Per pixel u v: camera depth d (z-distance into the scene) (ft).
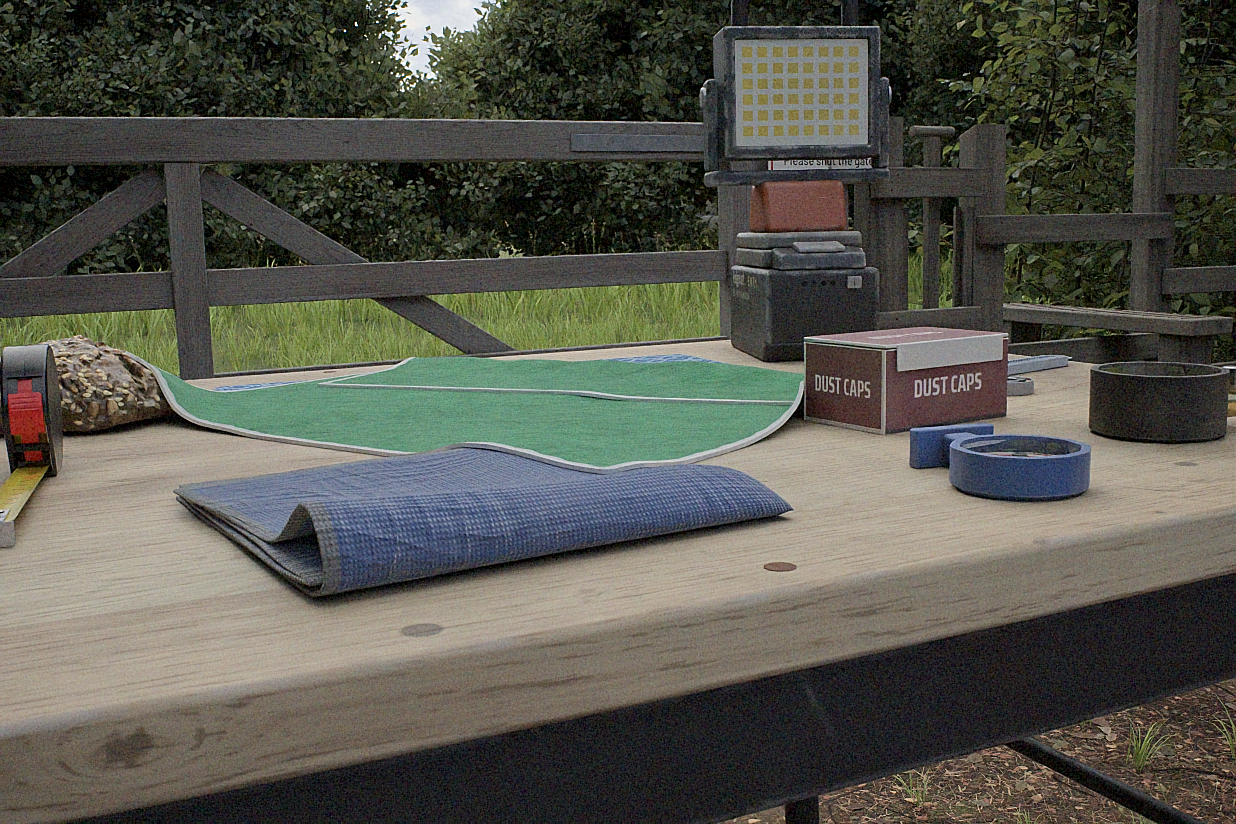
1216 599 1.306
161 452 1.766
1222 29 39.648
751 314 2.807
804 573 1.075
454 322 10.062
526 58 62.497
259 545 1.153
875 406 1.760
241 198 9.193
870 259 11.622
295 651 0.906
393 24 59.982
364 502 1.067
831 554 1.133
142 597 1.050
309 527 1.115
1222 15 39.580
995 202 12.209
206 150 8.885
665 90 59.512
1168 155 13.206
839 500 1.352
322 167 56.170
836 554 1.133
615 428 1.835
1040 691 1.204
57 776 0.792
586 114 63.859
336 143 9.292
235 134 8.959
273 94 54.400
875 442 1.698
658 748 1.014
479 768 0.944
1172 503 1.293
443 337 10.037
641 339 29.351
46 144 8.411
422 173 63.545
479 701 0.919
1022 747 2.385
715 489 1.242
